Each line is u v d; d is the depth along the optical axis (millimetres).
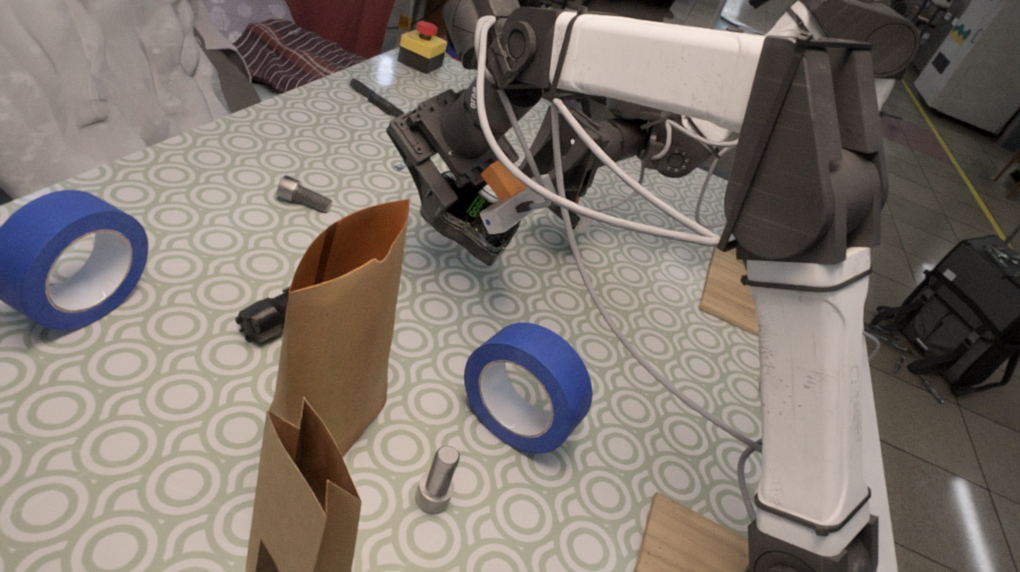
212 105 1503
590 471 613
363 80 1140
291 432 327
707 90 404
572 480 599
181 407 541
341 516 318
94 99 1180
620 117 805
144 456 499
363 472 543
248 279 679
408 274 762
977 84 6182
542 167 800
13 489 454
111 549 442
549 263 864
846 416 397
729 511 624
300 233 763
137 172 763
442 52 1263
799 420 408
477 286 782
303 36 2309
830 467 400
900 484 2069
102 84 1168
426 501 522
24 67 1029
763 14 8184
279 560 358
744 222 383
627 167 1177
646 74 438
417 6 3769
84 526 449
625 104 784
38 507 449
